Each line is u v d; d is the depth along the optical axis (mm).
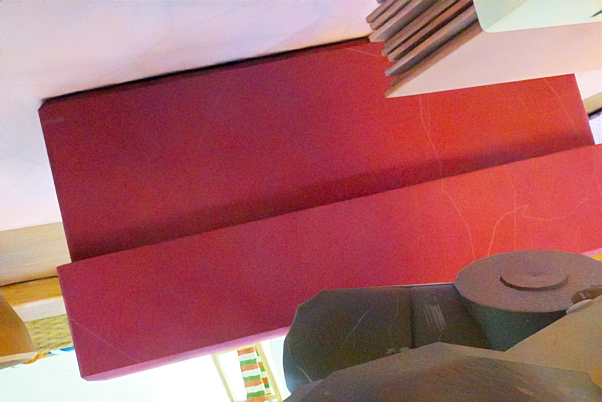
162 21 179
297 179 209
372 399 55
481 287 149
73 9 162
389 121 215
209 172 206
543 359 63
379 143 214
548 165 216
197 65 210
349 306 151
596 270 151
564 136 221
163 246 199
